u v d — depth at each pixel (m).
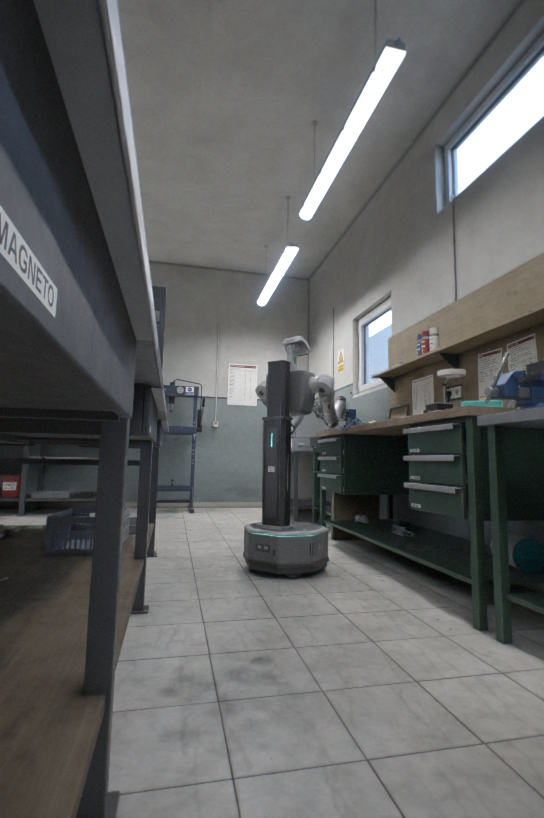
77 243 0.283
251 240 5.546
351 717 1.141
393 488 3.285
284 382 2.669
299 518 5.058
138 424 1.188
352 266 5.035
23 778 0.601
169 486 5.337
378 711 1.171
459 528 2.967
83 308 0.310
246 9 2.702
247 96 3.349
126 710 1.154
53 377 0.396
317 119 3.562
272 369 2.710
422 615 1.916
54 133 0.223
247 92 3.313
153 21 2.788
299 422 3.125
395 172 4.109
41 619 1.187
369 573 2.621
